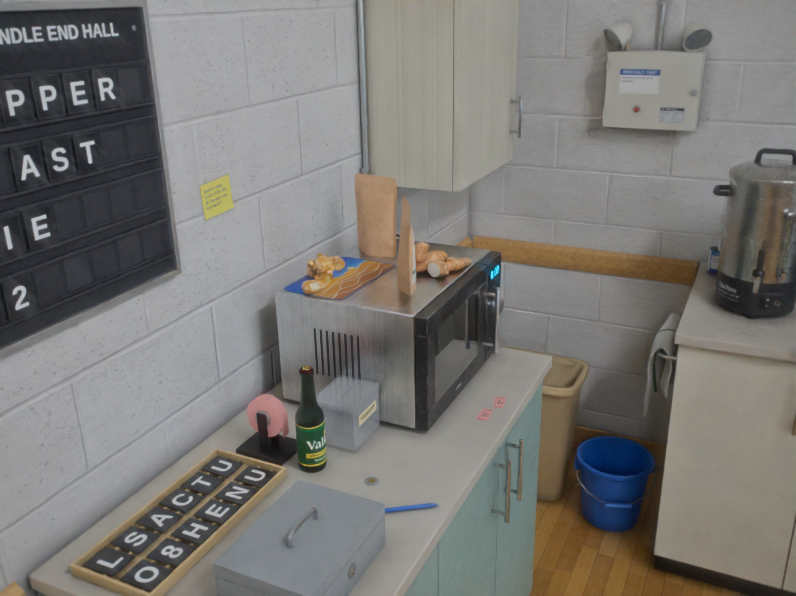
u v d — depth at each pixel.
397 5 2.085
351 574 1.284
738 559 2.402
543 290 3.144
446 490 1.552
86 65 1.321
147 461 1.618
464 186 2.224
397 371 1.714
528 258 3.106
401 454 1.676
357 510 1.358
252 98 1.765
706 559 2.449
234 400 1.867
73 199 1.335
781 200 2.166
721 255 2.354
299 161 1.977
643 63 2.596
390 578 1.324
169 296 1.607
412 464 1.640
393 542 1.409
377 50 2.153
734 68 2.581
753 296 2.282
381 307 1.693
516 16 2.427
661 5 2.596
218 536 1.417
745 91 2.590
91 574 1.320
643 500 2.973
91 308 1.394
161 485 1.589
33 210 1.258
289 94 1.895
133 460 1.579
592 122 2.838
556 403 2.780
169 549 1.382
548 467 2.904
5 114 1.189
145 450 1.607
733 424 2.265
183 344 1.668
